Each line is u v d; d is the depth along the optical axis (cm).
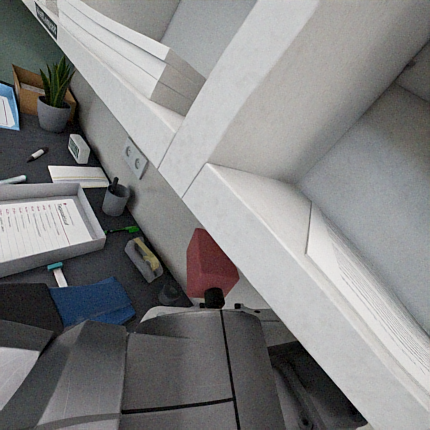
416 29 8.6
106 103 8.7
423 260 21.0
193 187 6.1
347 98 10.5
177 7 37.2
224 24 31.7
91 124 76.9
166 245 57.5
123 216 62.9
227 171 6.4
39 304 16.9
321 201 29.2
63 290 22.4
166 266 59.7
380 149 22.5
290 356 7.8
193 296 29.5
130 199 65.4
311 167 28.8
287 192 14.0
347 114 14.8
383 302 8.5
